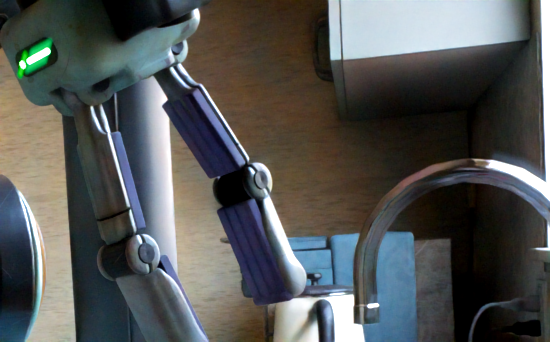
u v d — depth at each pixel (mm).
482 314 2614
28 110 3071
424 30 1794
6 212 443
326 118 2864
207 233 2967
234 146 349
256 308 2949
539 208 1036
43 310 3105
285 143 2896
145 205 510
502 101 2105
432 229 2818
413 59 1873
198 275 2983
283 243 357
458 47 1783
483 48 1809
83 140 324
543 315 1706
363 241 1075
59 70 312
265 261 354
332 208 2878
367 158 2846
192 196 2970
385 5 1806
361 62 1867
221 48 2920
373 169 2844
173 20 304
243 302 2957
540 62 1687
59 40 306
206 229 2967
